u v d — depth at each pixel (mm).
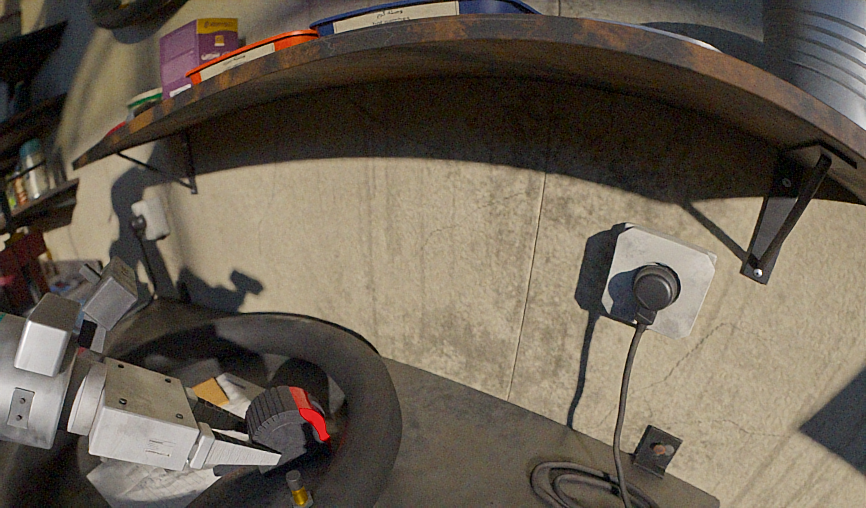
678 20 91
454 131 285
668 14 90
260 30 229
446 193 343
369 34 122
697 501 400
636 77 121
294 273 538
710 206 221
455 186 332
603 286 332
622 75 126
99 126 440
